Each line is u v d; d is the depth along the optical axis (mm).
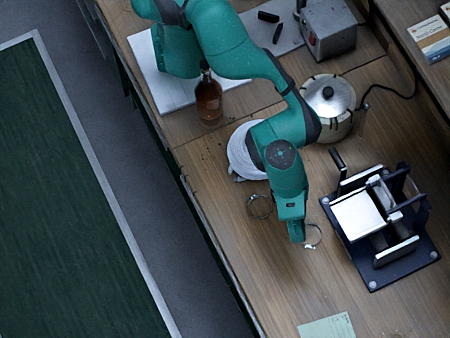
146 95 2938
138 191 3756
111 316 3561
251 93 2926
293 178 2341
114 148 3833
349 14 2865
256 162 2384
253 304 2669
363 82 2926
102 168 3801
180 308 3566
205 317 3549
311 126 2383
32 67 3989
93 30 3583
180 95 2920
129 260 3643
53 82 3957
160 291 3595
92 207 3735
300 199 2412
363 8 2977
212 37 2262
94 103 3915
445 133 2786
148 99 2932
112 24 3043
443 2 2322
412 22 2303
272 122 2393
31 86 3956
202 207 2788
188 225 3693
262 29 2997
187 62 2881
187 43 2796
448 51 2254
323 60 2952
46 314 3572
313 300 2667
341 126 2761
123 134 3855
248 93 2927
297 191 2399
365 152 2835
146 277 3614
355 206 2593
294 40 2969
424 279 2677
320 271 2699
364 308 2652
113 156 3819
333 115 2731
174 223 3699
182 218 3705
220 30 2255
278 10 3022
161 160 3804
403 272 2673
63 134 3862
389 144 2842
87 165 3805
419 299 2655
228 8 2263
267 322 2648
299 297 2672
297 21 3002
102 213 3723
